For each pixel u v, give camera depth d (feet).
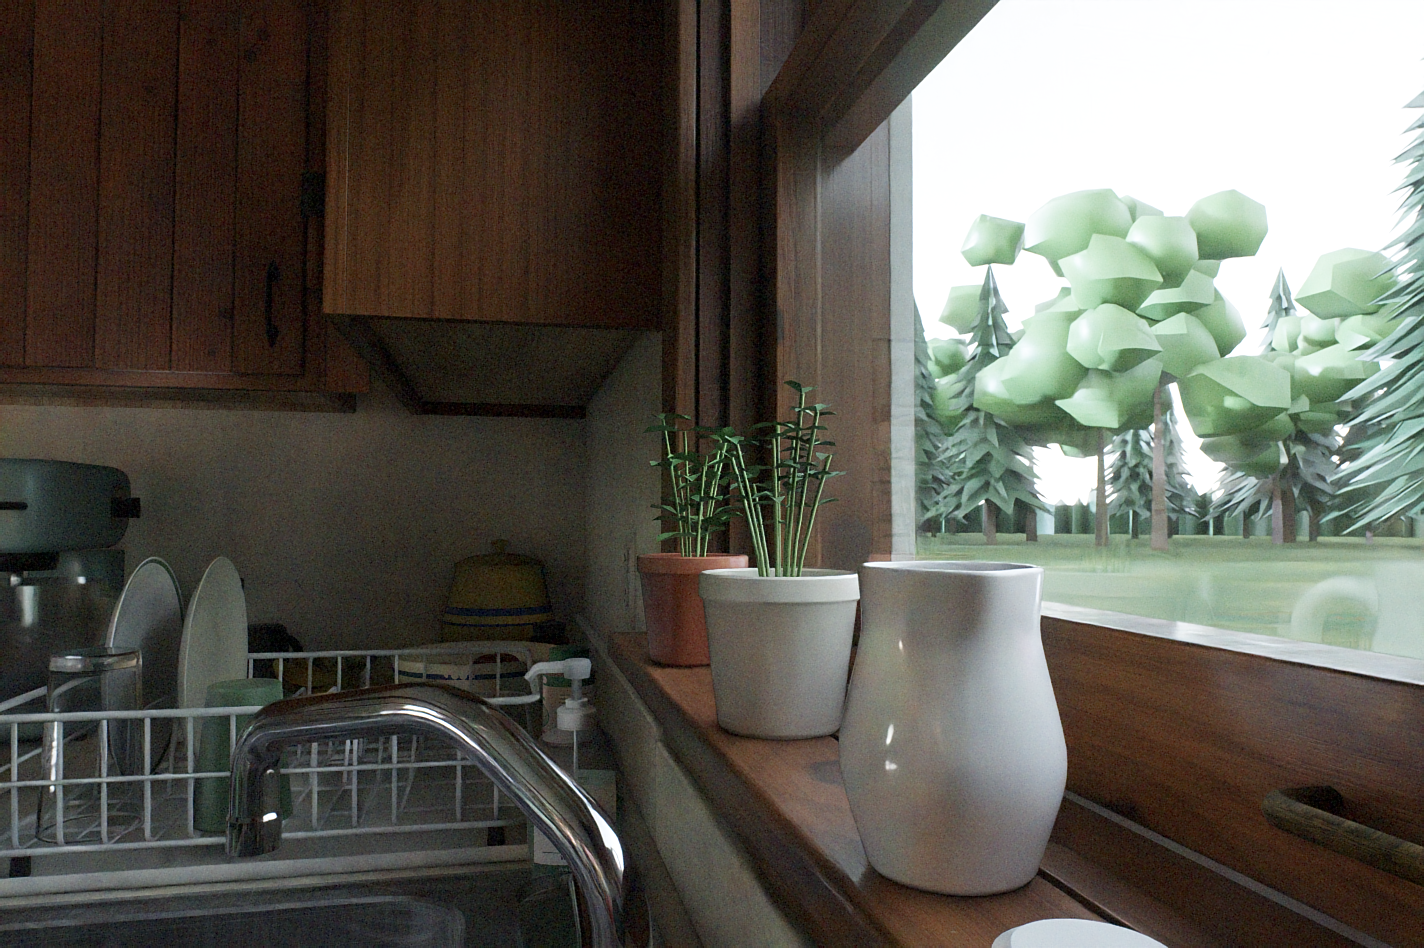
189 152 4.436
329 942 2.258
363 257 2.839
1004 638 0.836
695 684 1.888
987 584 0.810
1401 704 0.720
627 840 2.728
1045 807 0.831
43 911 2.202
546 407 5.726
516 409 5.689
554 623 4.801
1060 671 1.158
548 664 2.397
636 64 3.033
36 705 3.992
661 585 2.112
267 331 4.471
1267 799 0.758
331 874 2.462
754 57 2.523
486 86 2.932
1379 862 0.653
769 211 2.454
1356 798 0.757
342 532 5.525
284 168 4.520
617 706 3.557
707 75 2.535
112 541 4.595
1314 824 0.707
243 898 2.281
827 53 2.084
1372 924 0.742
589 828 1.178
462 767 3.476
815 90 2.265
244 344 4.455
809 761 1.296
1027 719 0.828
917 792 0.819
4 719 2.347
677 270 2.515
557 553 5.776
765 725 1.420
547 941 1.810
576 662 2.387
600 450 4.969
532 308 2.937
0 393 5.063
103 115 4.366
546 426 5.790
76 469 4.219
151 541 5.314
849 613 1.458
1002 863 0.825
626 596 3.669
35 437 5.213
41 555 4.049
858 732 0.870
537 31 2.971
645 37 3.042
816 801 1.113
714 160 2.530
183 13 4.453
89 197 4.341
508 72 2.948
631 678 2.230
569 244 2.968
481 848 2.531
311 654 3.462
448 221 2.894
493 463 5.717
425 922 2.275
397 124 2.873
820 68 2.154
